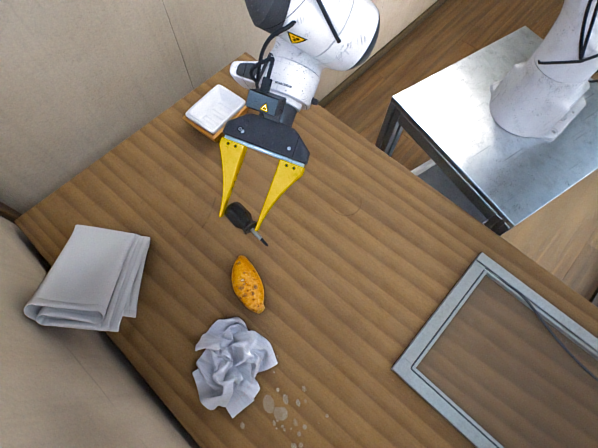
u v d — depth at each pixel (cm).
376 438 59.2
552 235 146.2
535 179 74.9
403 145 163.3
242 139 55.6
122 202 76.1
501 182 74.5
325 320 66.7
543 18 197.0
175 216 74.9
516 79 74.7
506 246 72.7
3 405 32.3
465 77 85.9
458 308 66.6
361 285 69.4
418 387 61.3
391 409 60.9
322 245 72.6
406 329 66.1
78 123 80.7
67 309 51.0
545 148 78.0
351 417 60.4
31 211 75.2
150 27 78.7
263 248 72.2
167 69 89.4
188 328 66.0
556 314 66.2
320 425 59.9
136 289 61.0
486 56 88.7
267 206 57.0
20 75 65.6
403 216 75.2
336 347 64.8
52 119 75.5
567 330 65.7
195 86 100.3
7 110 67.8
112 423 45.1
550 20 196.4
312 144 82.3
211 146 81.9
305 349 64.7
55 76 70.4
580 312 67.6
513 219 71.2
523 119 76.2
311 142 82.5
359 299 68.3
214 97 83.0
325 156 81.0
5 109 67.5
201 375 62.4
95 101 80.3
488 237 73.4
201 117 82.2
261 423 60.0
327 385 62.3
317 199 76.7
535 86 70.4
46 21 63.2
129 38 76.7
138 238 69.8
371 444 58.9
